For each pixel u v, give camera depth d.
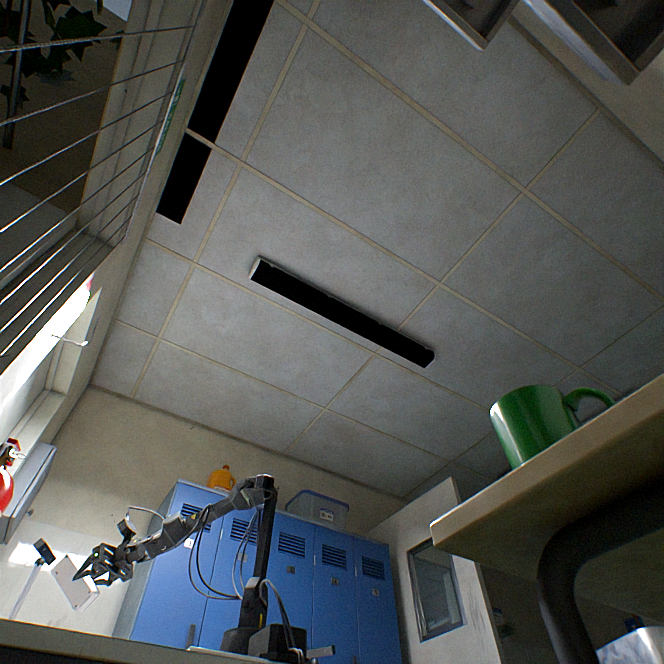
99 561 1.064
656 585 0.434
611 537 0.315
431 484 3.547
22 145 1.812
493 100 1.741
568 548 0.335
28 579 1.254
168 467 2.701
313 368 2.701
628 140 1.839
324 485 3.312
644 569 0.410
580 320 2.459
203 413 2.974
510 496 0.336
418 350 2.494
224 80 1.695
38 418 2.007
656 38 0.311
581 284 2.304
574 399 0.405
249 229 2.099
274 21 1.574
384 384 2.793
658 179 1.945
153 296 2.351
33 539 2.063
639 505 0.304
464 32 0.616
